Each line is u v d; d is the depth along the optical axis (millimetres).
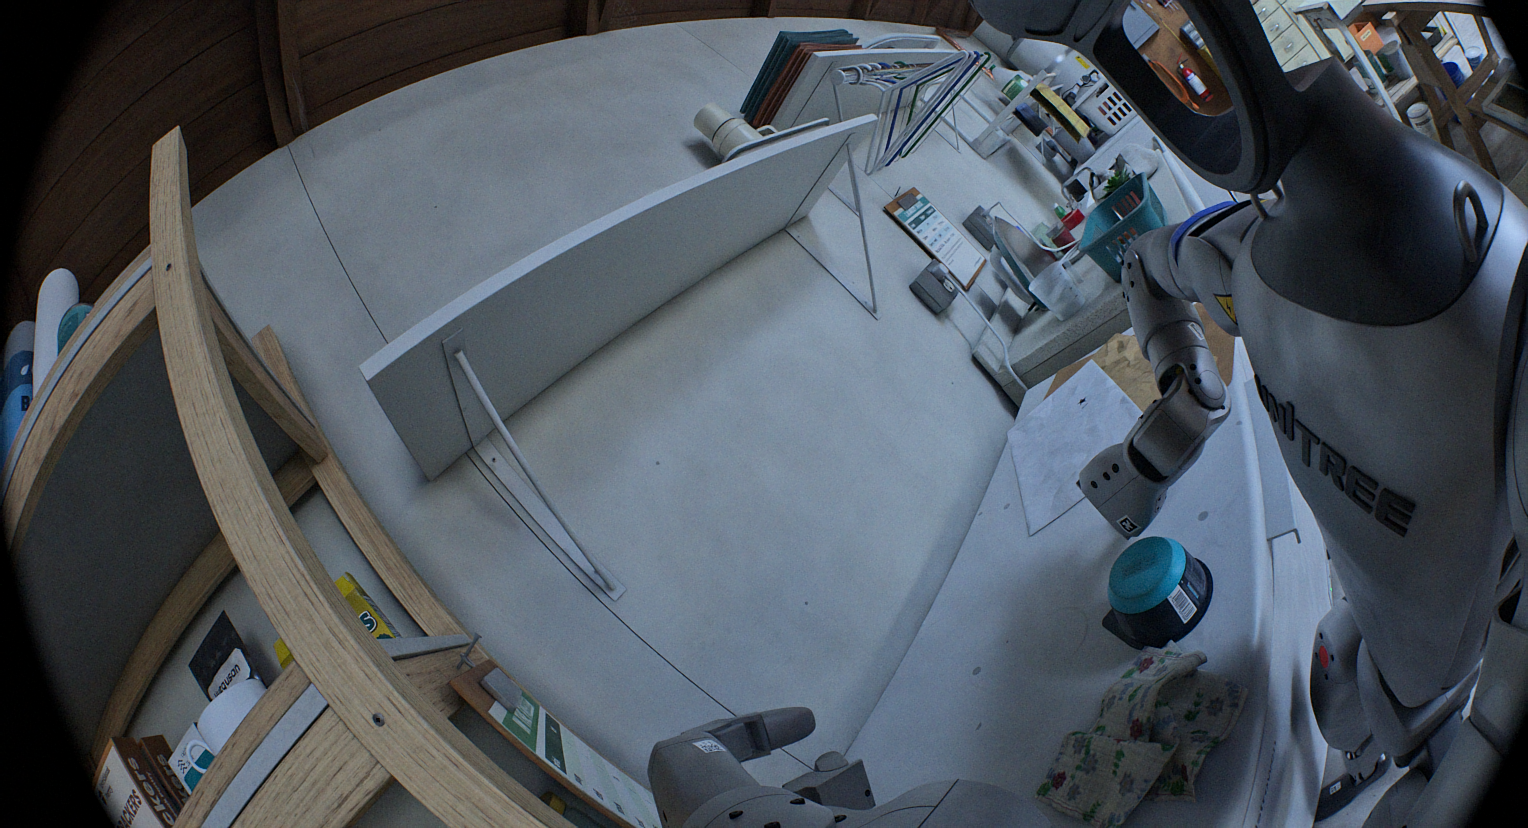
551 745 283
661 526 674
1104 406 703
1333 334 101
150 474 175
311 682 132
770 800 121
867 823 97
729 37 1382
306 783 103
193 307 142
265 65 390
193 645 241
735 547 711
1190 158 131
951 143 1748
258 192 496
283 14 327
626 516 657
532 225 769
